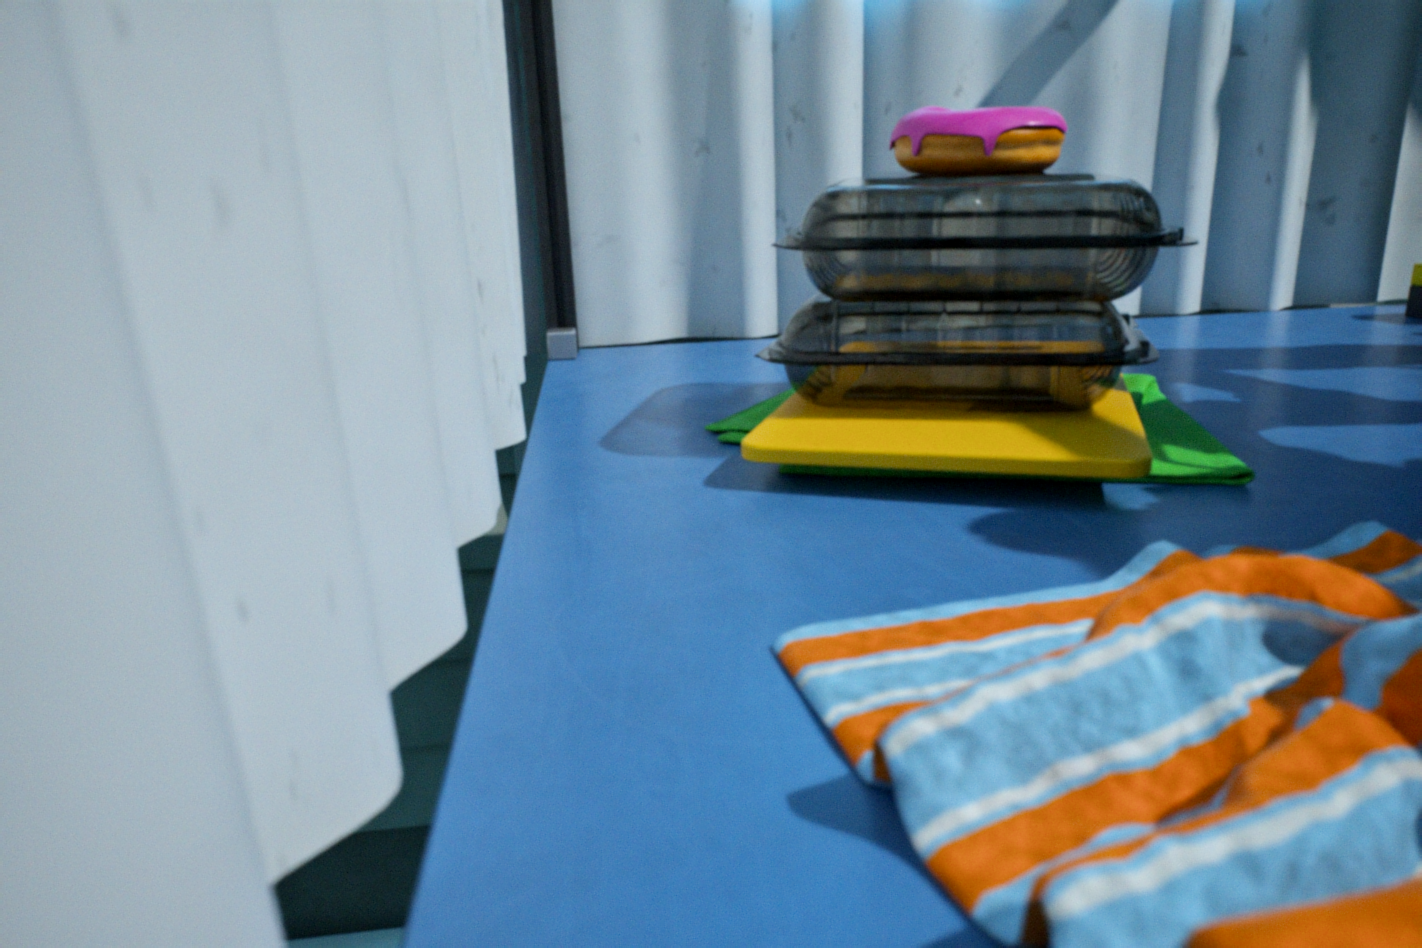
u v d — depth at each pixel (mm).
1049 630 346
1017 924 213
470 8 562
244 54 207
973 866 233
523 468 591
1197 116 1014
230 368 214
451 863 250
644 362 914
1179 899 196
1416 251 1111
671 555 447
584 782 281
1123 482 524
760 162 986
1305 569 294
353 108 293
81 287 125
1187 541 440
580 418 709
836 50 951
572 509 514
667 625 377
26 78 116
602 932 225
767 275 1023
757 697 323
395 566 333
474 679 342
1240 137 1046
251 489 223
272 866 245
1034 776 253
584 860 249
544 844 255
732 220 997
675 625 377
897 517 484
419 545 344
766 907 231
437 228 427
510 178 918
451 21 551
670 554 448
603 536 474
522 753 296
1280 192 1039
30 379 118
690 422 686
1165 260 1065
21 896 118
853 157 999
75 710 126
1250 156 1047
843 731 293
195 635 150
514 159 920
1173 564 372
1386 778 228
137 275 194
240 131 208
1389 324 964
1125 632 270
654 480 558
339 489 247
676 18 949
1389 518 458
